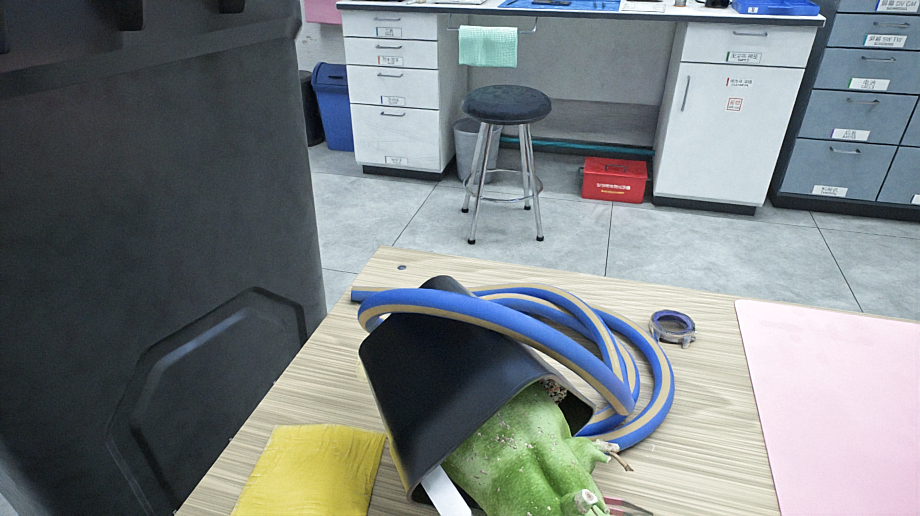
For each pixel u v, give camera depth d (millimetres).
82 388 693
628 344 561
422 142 2614
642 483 427
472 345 350
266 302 915
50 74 572
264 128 811
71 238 637
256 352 913
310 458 448
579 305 558
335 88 2893
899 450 448
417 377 362
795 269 2066
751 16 1999
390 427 357
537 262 2125
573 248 2208
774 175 2491
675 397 501
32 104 573
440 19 2361
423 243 2253
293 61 829
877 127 2177
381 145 2680
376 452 452
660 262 2116
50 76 573
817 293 1939
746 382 515
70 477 718
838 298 1914
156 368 778
